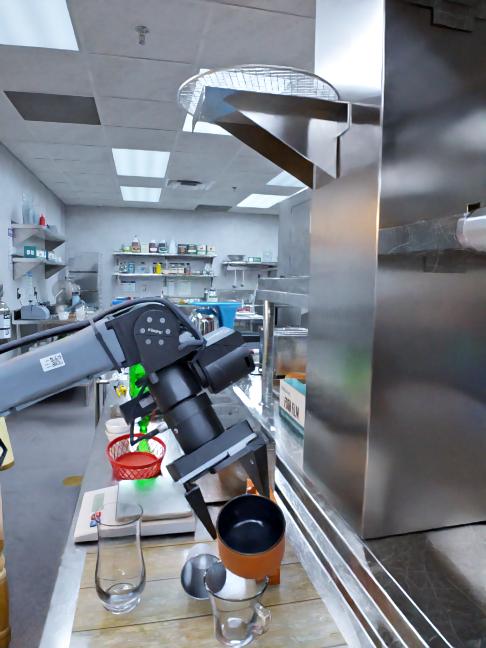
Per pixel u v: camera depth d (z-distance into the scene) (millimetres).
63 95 2926
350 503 806
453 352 770
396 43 692
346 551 753
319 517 872
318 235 956
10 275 4399
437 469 786
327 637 605
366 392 752
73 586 701
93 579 717
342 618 646
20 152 4306
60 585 702
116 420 1367
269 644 592
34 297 5418
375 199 720
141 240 7894
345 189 827
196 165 4797
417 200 726
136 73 2601
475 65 728
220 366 527
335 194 870
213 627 622
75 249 7655
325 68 909
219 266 8256
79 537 816
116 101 3032
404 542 762
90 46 2276
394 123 704
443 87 718
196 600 677
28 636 1609
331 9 873
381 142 702
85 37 2185
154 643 589
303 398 1266
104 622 623
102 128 3591
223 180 5519
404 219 724
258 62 2446
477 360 783
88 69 2536
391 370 745
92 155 4427
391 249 675
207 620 635
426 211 732
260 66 677
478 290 770
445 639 542
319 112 840
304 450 1039
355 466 789
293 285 1235
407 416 761
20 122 3442
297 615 648
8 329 3714
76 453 3403
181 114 3269
